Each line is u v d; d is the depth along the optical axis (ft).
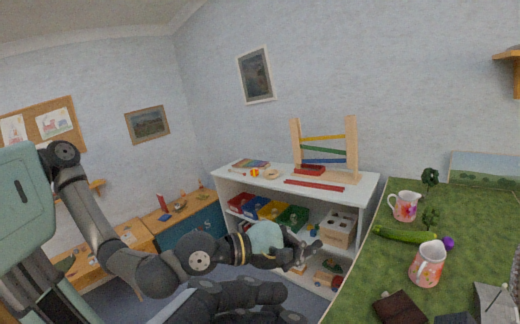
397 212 1.883
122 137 5.533
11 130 3.364
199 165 7.523
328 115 3.424
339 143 3.453
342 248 3.069
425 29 1.753
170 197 6.806
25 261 1.317
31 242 1.102
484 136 1.599
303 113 3.802
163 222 5.481
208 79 5.571
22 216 1.050
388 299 1.067
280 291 0.353
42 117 3.900
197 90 6.168
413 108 2.297
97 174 5.107
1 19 2.065
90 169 4.959
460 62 1.575
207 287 0.278
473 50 1.385
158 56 5.967
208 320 0.214
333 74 3.060
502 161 1.413
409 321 0.849
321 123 3.590
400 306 0.975
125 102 5.471
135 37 5.340
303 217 3.872
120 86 5.298
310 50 3.179
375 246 1.668
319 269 4.213
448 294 0.902
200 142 7.160
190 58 5.837
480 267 0.913
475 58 1.402
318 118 3.599
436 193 2.025
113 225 5.491
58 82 4.082
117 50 5.047
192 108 6.763
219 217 6.542
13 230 0.961
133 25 4.987
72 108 4.416
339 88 3.081
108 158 5.299
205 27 4.844
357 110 2.988
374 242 1.721
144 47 5.598
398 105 2.456
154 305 4.319
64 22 3.382
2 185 0.927
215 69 5.197
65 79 4.199
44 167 1.311
